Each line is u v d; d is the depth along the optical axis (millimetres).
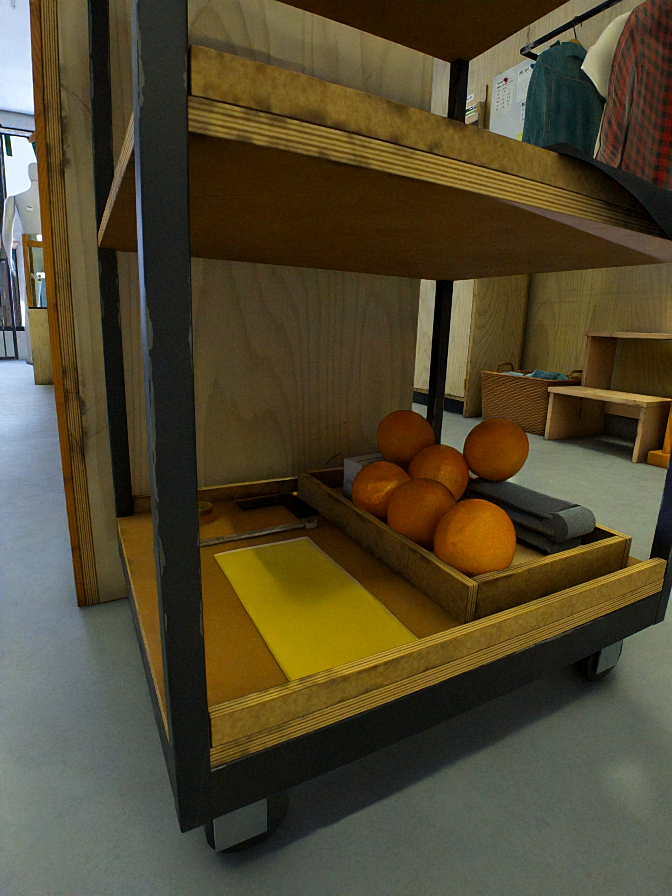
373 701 358
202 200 344
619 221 371
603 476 1511
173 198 222
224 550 571
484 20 643
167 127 214
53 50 558
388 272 746
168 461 248
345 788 448
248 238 493
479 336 2404
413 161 276
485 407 2350
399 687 368
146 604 454
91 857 373
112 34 582
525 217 358
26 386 3071
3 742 476
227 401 759
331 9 634
